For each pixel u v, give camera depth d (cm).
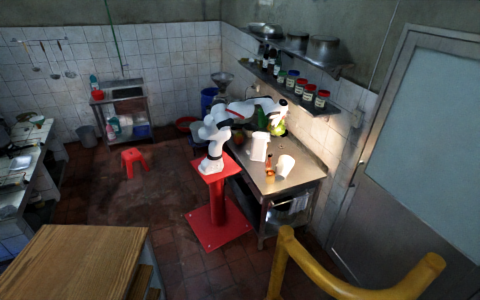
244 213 272.5
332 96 185.0
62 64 318.9
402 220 152.7
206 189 301.3
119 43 330.4
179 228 254.7
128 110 338.1
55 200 275.8
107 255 134.1
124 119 388.9
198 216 266.0
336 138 190.4
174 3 329.7
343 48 165.8
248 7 277.6
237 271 219.1
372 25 142.8
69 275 125.2
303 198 201.3
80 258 132.5
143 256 157.5
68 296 117.3
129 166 306.8
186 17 344.4
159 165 336.1
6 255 205.4
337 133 188.2
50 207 265.4
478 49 102.5
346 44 162.8
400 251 158.7
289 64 227.7
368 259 186.7
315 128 211.9
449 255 130.1
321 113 174.2
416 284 111.1
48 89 328.0
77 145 369.6
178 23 344.6
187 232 251.0
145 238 144.7
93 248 137.3
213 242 240.7
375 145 160.0
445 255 132.0
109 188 298.3
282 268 143.7
